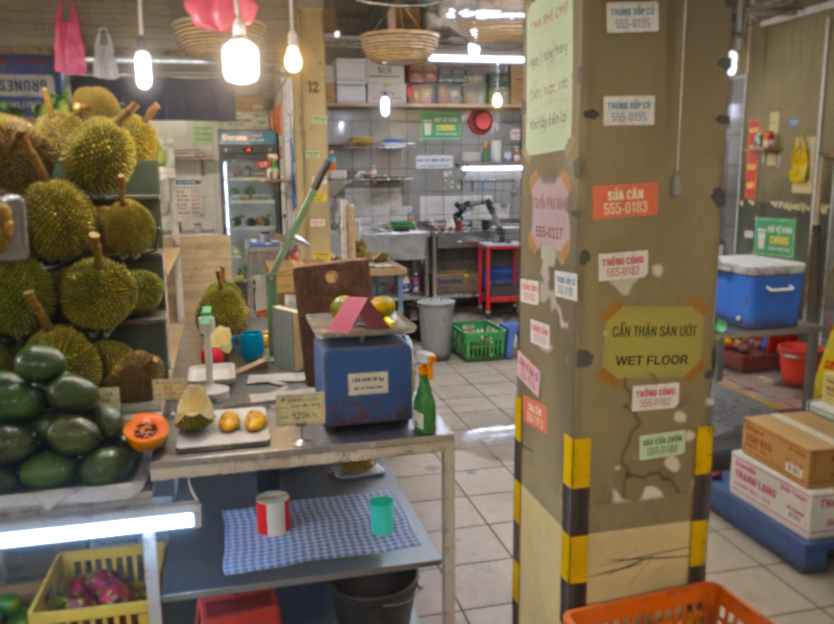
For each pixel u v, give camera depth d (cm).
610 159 140.0
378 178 800.4
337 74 766.6
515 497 180.1
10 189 237.7
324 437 208.8
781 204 590.8
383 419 216.3
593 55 135.8
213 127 855.3
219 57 453.9
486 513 343.5
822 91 542.4
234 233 873.3
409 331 211.3
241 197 831.0
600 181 140.2
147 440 192.7
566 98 142.5
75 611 229.9
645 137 140.8
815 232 543.6
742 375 563.0
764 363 573.5
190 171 857.5
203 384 255.2
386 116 818.8
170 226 862.4
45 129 263.4
